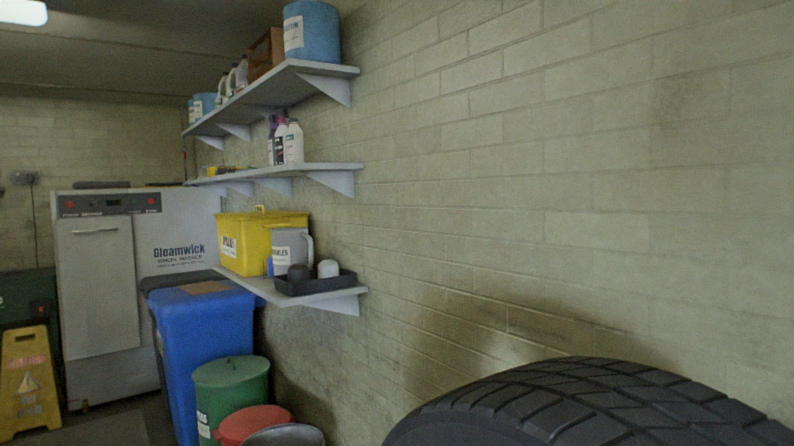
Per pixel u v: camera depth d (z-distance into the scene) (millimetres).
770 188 650
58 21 1949
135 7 1831
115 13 1884
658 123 771
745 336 688
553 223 960
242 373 2090
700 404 395
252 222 1854
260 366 2174
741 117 673
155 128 3842
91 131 3591
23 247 3383
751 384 686
